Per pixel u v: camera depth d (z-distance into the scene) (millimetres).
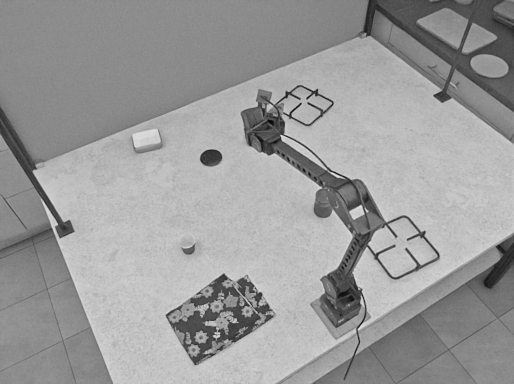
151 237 1768
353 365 2256
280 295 1608
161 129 2126
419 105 2179
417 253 1695
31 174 1528
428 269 1654
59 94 1840
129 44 1849
